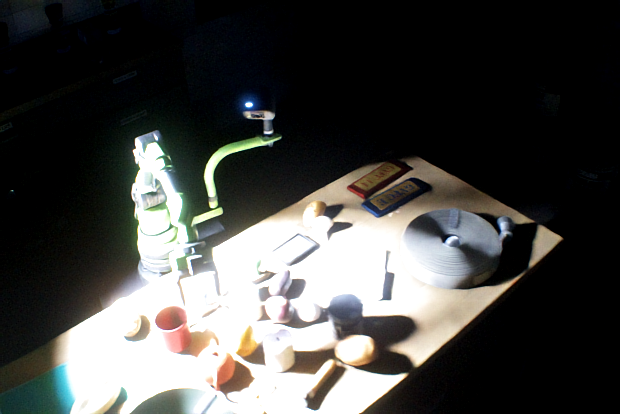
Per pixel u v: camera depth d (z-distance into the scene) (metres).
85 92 2.748
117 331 1.532
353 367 1.400
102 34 3.113
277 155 3.728
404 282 1.610
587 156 2.906
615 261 2.781
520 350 1.955
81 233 3.075
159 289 1.649
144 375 1.414
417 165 2.046
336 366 1.406
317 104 4.226
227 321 1.541
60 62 2.911
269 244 1.771
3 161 3.097
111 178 3.033
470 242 1.645
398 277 1.627
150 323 1.549
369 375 1.378
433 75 3.508
